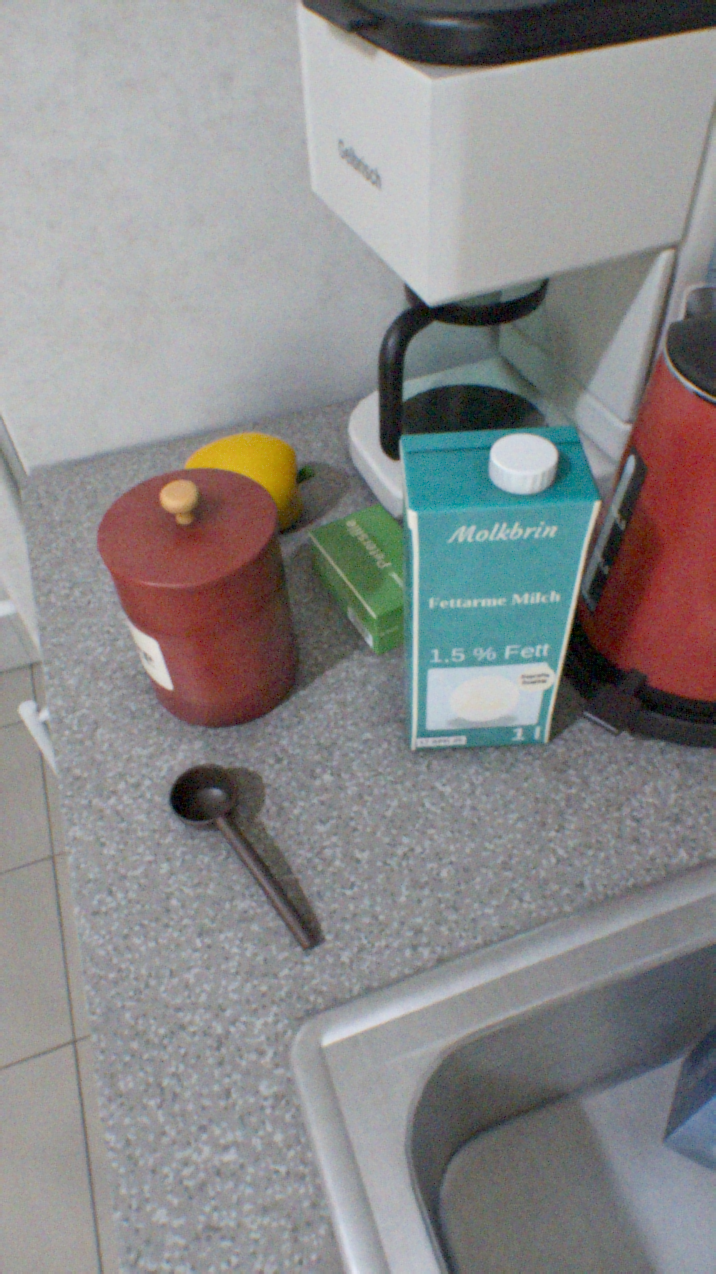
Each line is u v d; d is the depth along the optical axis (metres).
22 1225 1.123
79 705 0.552
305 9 0.501
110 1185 0.370
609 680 0.527
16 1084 1.240
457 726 0.497
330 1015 0.410
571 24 0.397
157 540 0.455
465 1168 0.513
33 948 1.377
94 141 0.581
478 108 0.407
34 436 0.720
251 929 0.445
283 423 0.758
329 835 0.480
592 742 0.514
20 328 0.653
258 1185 0.368
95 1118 1.205
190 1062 0.402
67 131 0.572
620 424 0.612
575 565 0.399
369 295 0.733
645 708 0.503
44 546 0.660
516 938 0.432
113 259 0.640
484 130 0.416
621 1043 0.499
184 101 0.583
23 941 1.386
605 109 0.433
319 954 0.434
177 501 0.445
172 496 0.447
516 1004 0.411
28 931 1.397
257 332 0.722
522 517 0.375
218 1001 0.421
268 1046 0.406
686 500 0.419
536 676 0.463
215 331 0.709
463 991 0.416
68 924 1.402
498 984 0.418
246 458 0.612
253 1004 0.419
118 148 0.589
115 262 0.642
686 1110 0.480
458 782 0.499
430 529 0.379
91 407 0.719
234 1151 0.377
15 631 1.709
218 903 0.456
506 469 0.368
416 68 0.405
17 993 1.330
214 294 0.686
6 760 1.631
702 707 0.495
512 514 0.374
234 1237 0.355
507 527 0.380
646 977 0.431
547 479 0.371
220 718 0.525
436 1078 0.407
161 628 0.465
